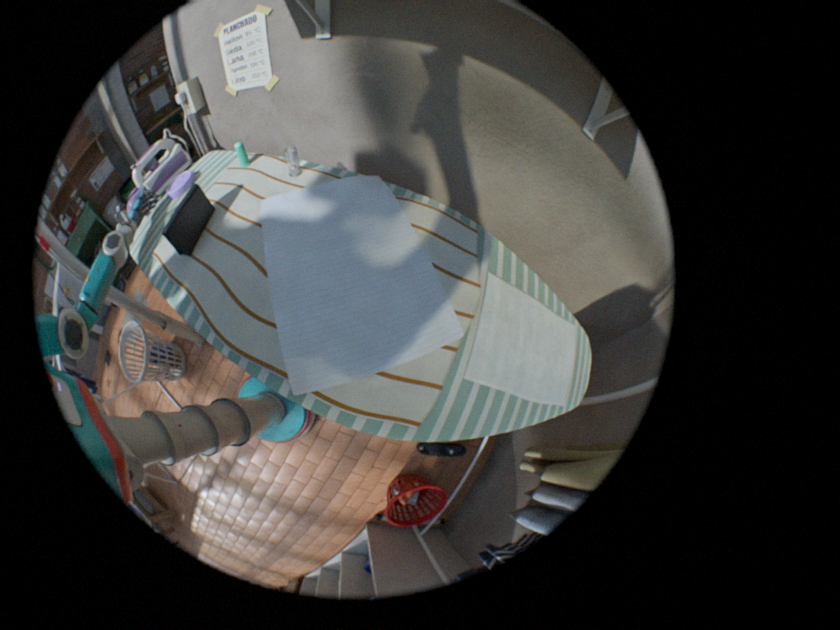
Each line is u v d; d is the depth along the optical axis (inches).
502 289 10.41
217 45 6.30
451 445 30.45
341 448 32.39
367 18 4.77
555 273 14.27
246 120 15.21
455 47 5.00
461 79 6.83
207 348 39.66
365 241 11.38
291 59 8.61
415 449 32.01
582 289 12.81
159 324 25.97
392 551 11.39
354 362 8.81
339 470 29.96
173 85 34.16
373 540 15.39
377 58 7.60
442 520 20.30
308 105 12.44
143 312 22.83
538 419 6.86
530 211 11.71
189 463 25.04
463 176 12.95
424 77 7.80
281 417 29.00
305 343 9.10
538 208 11.01
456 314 9.71
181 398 33.38
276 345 8.99
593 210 7.16
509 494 14.12
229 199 12.93
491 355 8.87
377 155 14.88
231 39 6.00
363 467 30.38
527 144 7.90
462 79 6.79
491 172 11.35
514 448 23.56
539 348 8.81
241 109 13.95
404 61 7.25
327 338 9.21
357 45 6.96
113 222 38.54
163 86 29.60
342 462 30.89
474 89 6.99
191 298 9.73
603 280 9.82
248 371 8.52
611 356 11.33
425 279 10.50
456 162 12.28
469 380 8.42
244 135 17.20
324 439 33.17
